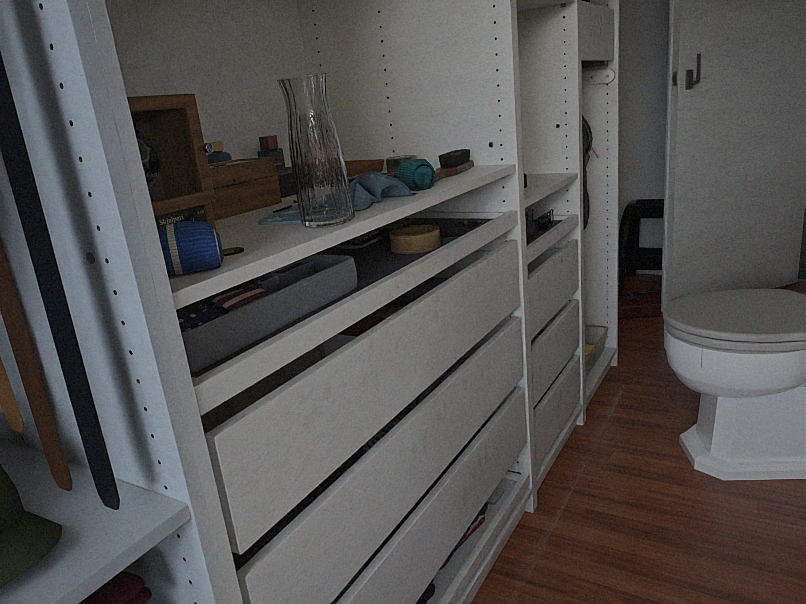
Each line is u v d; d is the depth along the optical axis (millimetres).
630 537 1557
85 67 524
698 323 1648
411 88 1466
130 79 1174
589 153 2279
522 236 1455
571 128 1797
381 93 1511
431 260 1086
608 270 2382
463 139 1441
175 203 843
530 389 1587
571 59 1737
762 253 3041
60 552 603
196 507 664
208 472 675
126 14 1157
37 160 599
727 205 2887
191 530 674
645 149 3405
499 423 1428
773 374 1572
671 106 2681
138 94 1191
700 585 1389
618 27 2100
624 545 1532
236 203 1076
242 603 736
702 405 1850
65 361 581
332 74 1564
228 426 706
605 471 1829
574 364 1950
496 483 1440
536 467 1693
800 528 1527
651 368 2440
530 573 1475
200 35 1305
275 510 780
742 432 1716
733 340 1569
